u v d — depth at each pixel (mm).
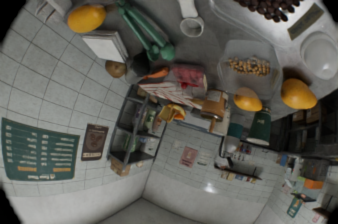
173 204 2226
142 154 1727
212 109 363
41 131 460
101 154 1132
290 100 154
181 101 693
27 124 335
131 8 140
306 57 80
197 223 1887
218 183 2099
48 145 524
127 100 1309
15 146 211
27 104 322
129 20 164
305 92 123
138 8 149
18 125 253
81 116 821
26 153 309
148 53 245
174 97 665
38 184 362
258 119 327
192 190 2209
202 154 2345
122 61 330
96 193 1083
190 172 2323
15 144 213
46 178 464
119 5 130
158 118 1767
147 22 171
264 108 323
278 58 142
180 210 2144
